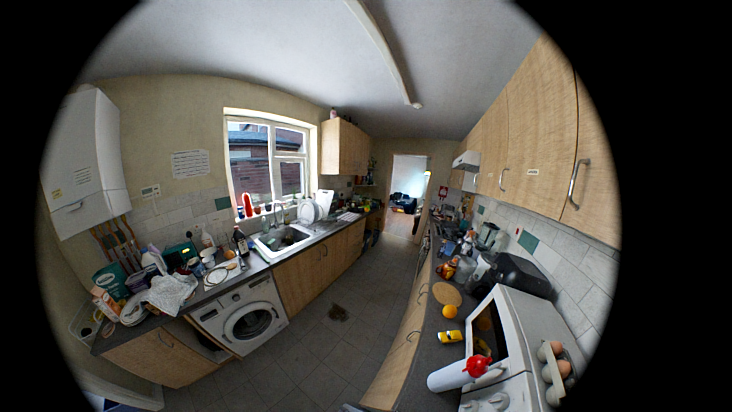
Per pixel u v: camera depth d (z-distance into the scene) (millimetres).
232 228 1020
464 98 514
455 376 120
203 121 561
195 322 451
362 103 1164
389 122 1600
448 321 365
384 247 2627
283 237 1332
